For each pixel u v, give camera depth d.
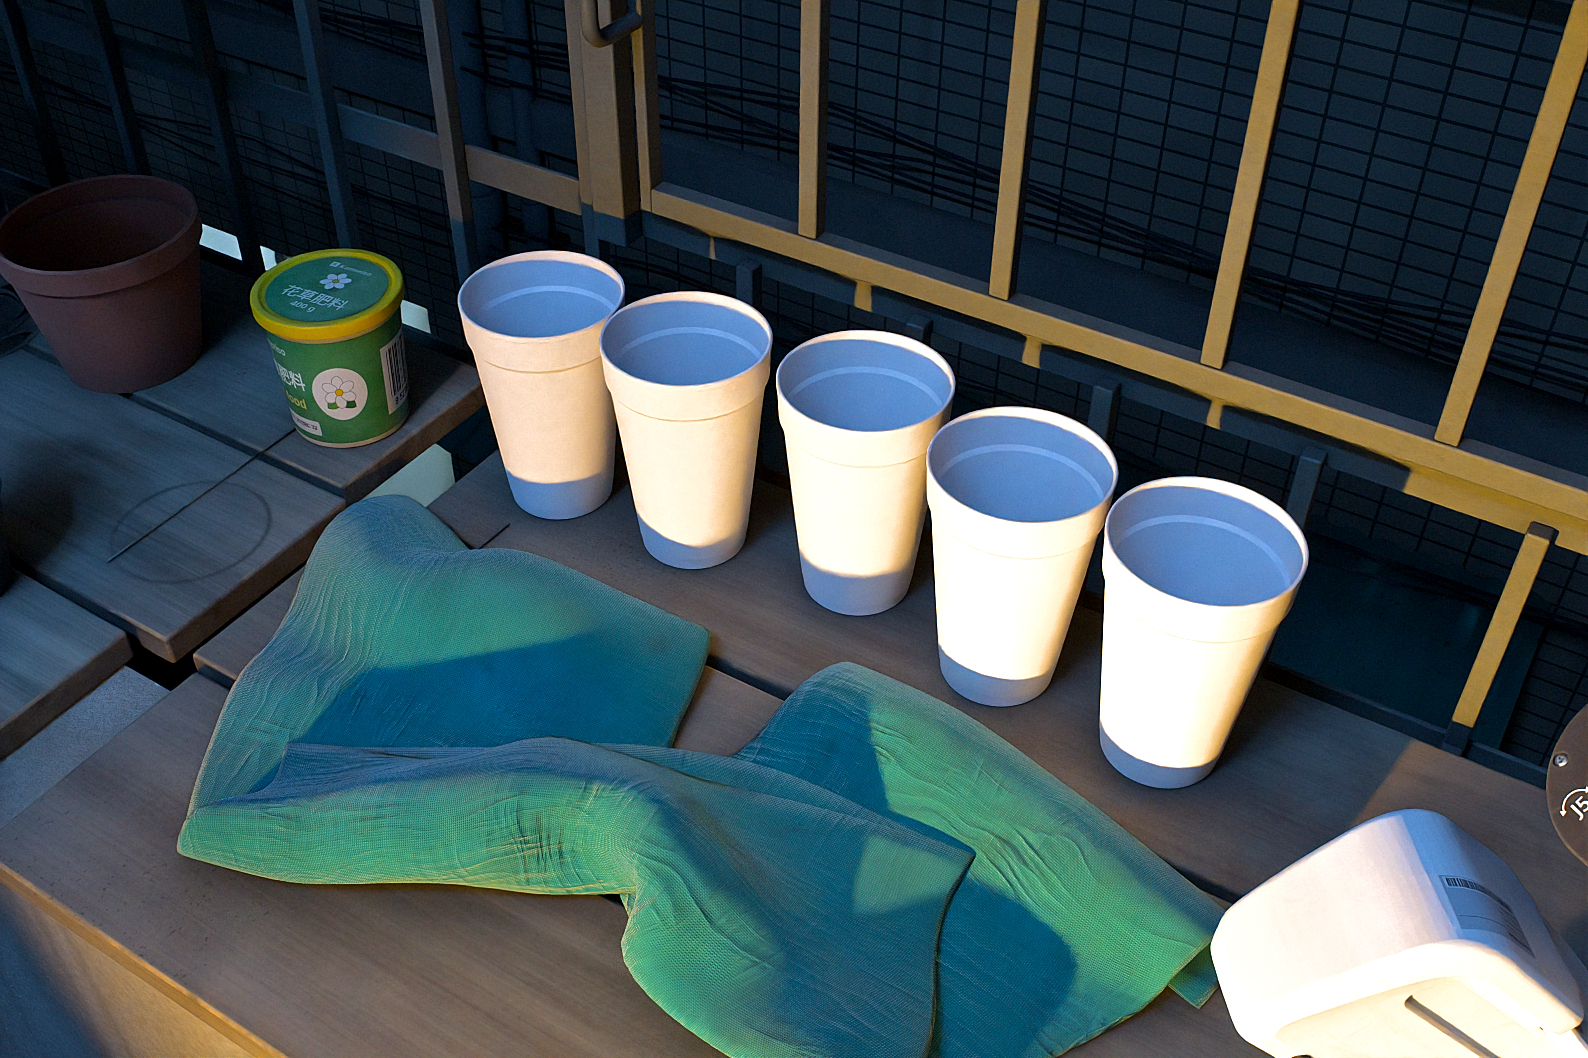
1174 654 0.727
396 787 0.727
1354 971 0.408
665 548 0.917
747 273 0.939
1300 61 2.880
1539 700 3.369
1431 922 0.405
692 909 0.691
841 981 0.692
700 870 0.699
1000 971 0.713
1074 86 3.155
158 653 0.892
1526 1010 0.412
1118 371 0.851
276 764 0.802
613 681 0.826
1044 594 0.780
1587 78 2.627
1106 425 0.861
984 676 0.827
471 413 1.072
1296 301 3.017
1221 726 0.770
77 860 0.759
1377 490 3.299
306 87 4.412
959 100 3.316
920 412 0.871
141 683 0.880
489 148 4.043
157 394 1.055
